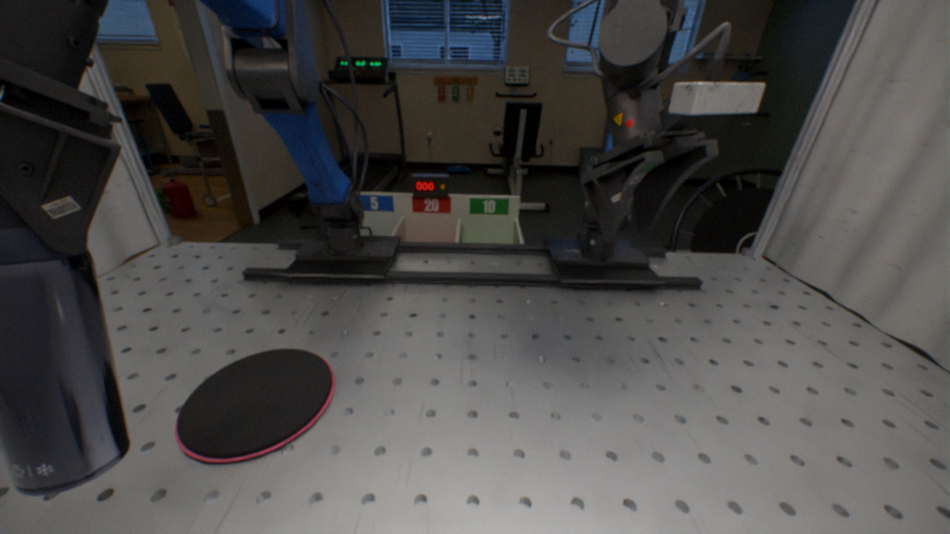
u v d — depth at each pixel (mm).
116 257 756
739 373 514
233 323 595
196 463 381
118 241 771
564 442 411
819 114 715
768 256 855
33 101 233
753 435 424
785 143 3869
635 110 388
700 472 383
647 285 714
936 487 374
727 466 389
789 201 801
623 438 417
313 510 342
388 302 658
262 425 409
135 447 396
